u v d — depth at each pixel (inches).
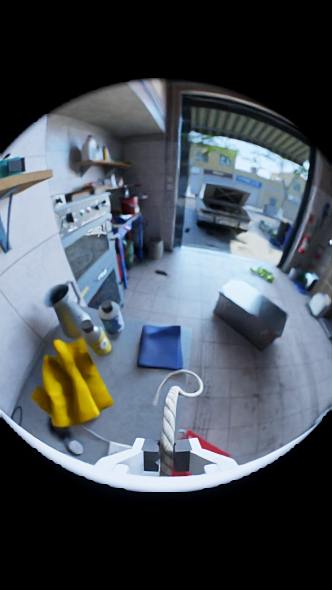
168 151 61.55
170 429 2.18
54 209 18.49
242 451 18.81
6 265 8.98
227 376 41.08
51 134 18.59
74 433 7.65
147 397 12.38
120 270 72.86
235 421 28.01
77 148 32.39
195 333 55.72
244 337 52.91
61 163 29.69
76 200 24.01
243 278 86.41
